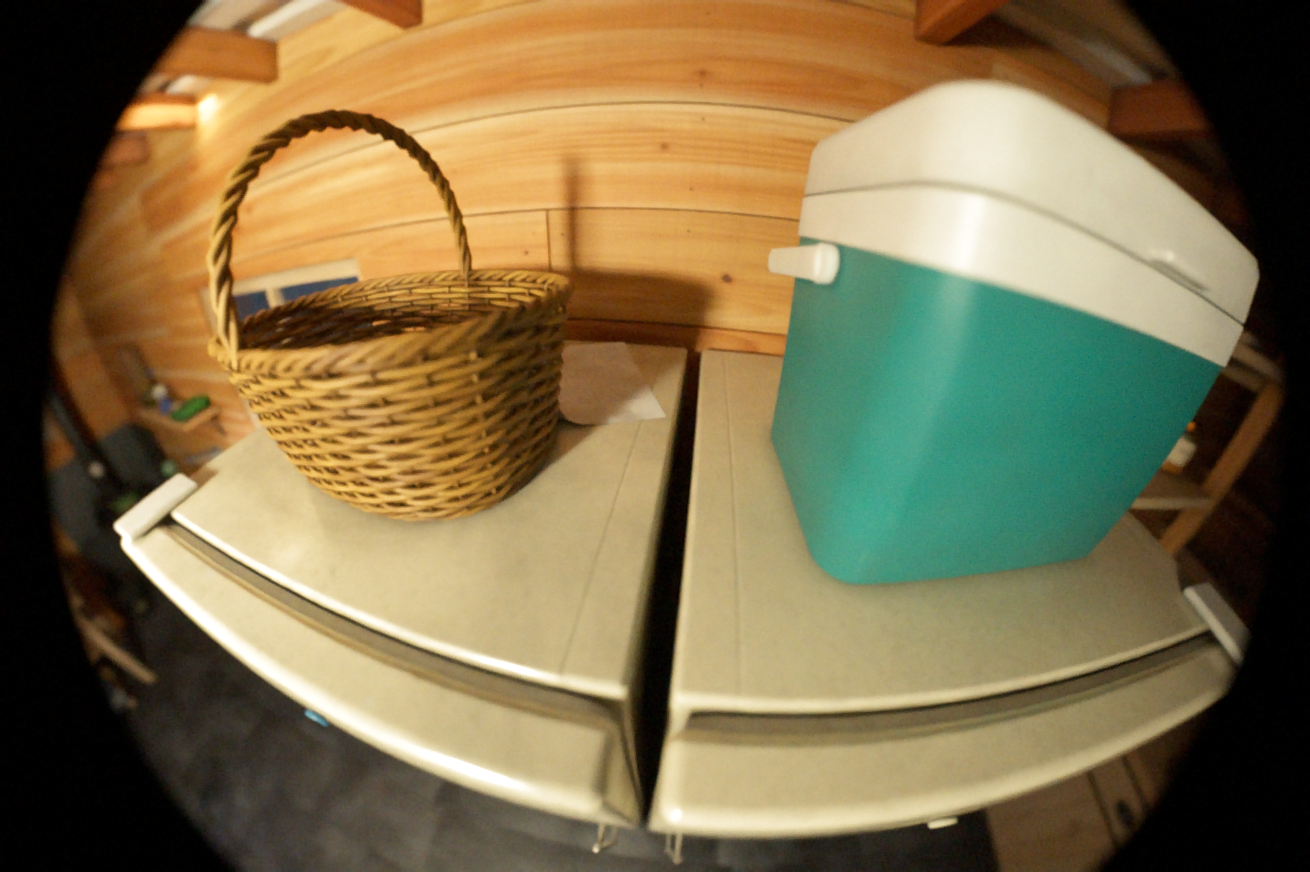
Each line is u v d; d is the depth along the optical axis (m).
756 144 0.485
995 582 0.225
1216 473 0.299
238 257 0.643
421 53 0.421
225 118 0.439
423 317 0.416
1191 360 0.118
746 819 0.121
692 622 0.213
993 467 0.171
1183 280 0.096
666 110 0.472
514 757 0.140
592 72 0.445
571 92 0.464
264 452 0.319
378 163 0.530
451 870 0.772
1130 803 0.356
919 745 0.140
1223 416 0.511
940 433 0.161
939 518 0.194
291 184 0.545
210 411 0.936
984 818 0.862
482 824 0.954
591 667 0.184
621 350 0.617
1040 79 0.325
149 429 1.270
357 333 0.392
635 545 0.266
